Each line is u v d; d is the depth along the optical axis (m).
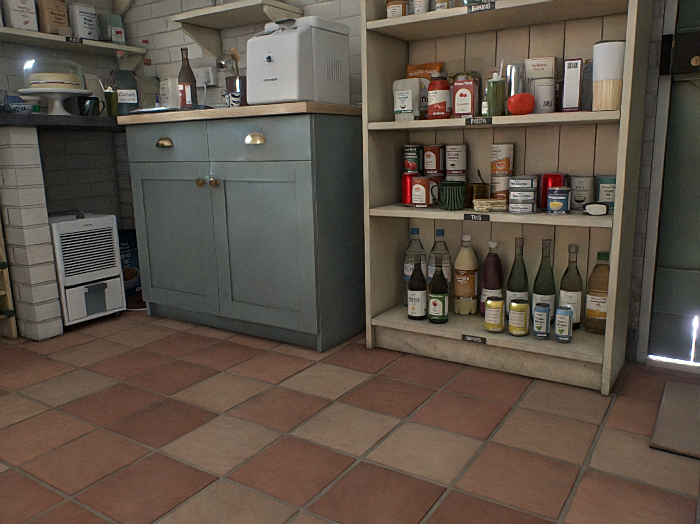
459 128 2.092
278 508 1.215
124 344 2.284
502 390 1.771
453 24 1.879
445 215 1.891
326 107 1.994
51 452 1.464
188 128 2.261
